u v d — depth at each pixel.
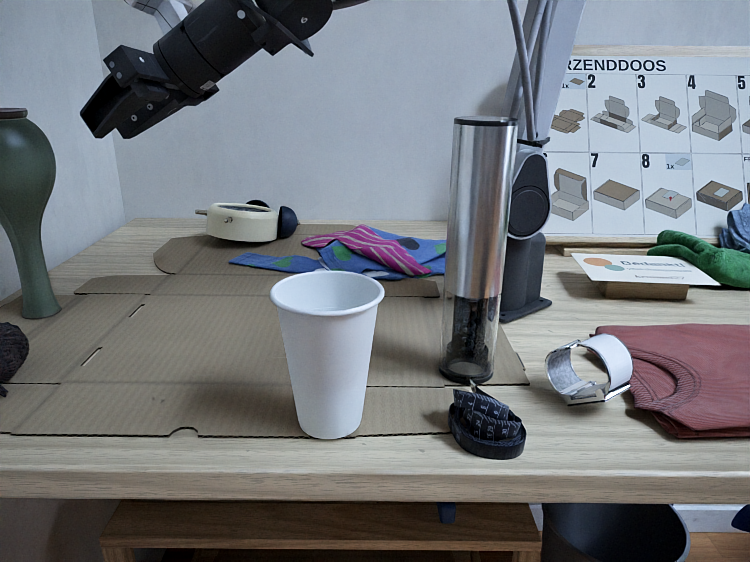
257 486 0.388
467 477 0.385
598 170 0.860
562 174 0.859
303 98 0.960
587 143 0.866
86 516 0.905
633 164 0.862
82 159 0.882
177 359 0.522
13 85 0.711
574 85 0.878
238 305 0.644
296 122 0.974
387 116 0.970
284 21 0.462
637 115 0.872
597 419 0.443
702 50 0.887
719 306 0.663
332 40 0.926
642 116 0.872
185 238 0.897
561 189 0.856
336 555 1.114
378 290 0.399
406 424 0.429
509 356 0.534
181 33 0.477
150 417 0.435
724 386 0.463
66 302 0.647
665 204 0.854
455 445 0.411
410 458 0.396
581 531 1.119
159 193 1.020
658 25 0.918
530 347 0.559
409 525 0.790
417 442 0.413
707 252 0.701
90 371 0.500
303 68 0.942
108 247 0.858
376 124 0.975
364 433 0.419
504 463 0.392
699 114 0.872
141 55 0.462
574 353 0.548
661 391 0.469
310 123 0.975
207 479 0.385
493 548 0.770
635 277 0.666
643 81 0.879
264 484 0.387
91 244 0.913
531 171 0.559
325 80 0.949
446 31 0.921
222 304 0.646
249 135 0.982
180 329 0.583
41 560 0.782
